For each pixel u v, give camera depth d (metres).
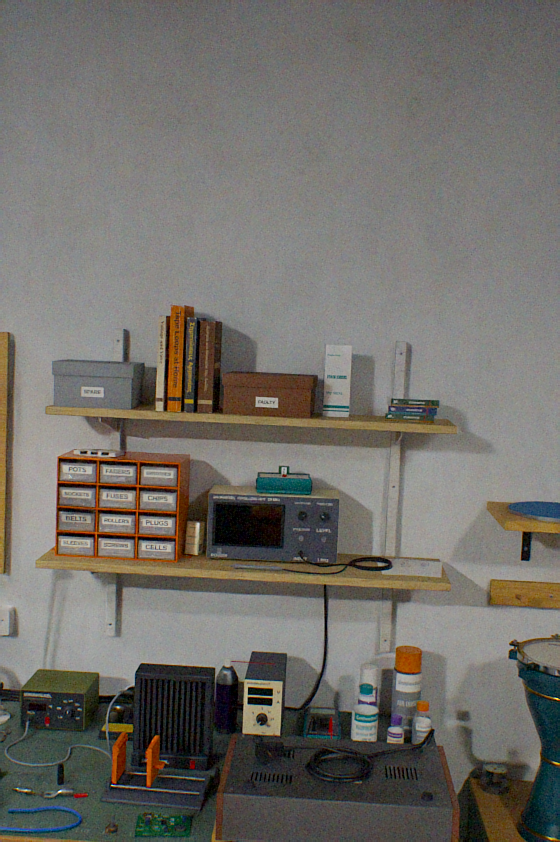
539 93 2.240
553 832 2.051
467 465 2.326
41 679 2.241
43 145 2.307
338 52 2.254
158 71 2.279
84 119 2.297
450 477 2.330
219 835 1.711
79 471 2.152
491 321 2.292
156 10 2.266
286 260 2.303
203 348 2.147
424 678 2.378
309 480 2.198
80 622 2.408
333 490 2.294
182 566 2.131
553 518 2.095
